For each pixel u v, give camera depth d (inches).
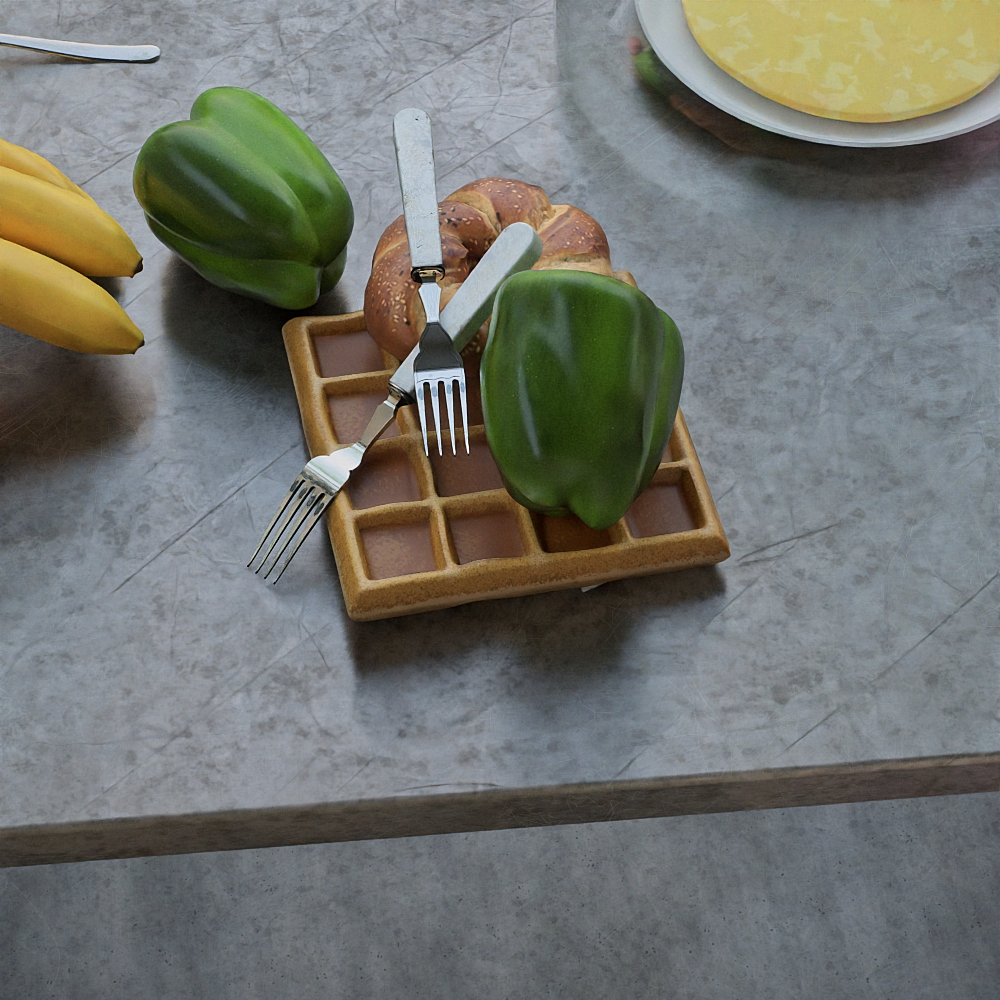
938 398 45.70
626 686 42.16
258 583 43.47
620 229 48.20
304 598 43.27
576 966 71.29
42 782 41.19
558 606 43.12
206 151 45.13
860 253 47.78
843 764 41.25
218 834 41.19
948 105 48.92
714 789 41.33
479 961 71.41
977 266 47.55
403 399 43.62
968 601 43.09
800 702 41.94
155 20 51.73
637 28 51.44
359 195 48.79
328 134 49.77
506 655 42.55
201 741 41.62
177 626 42.96
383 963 71.40
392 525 43.10
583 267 45.13
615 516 41.61
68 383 46.12
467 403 44.84
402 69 50.81
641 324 41.63
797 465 44.84
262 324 46.90
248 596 43.31
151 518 44.30
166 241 46.64
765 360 46.26
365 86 50.54
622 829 73.85
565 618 42.97
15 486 44.75
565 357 41.27
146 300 47.28
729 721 41.74
